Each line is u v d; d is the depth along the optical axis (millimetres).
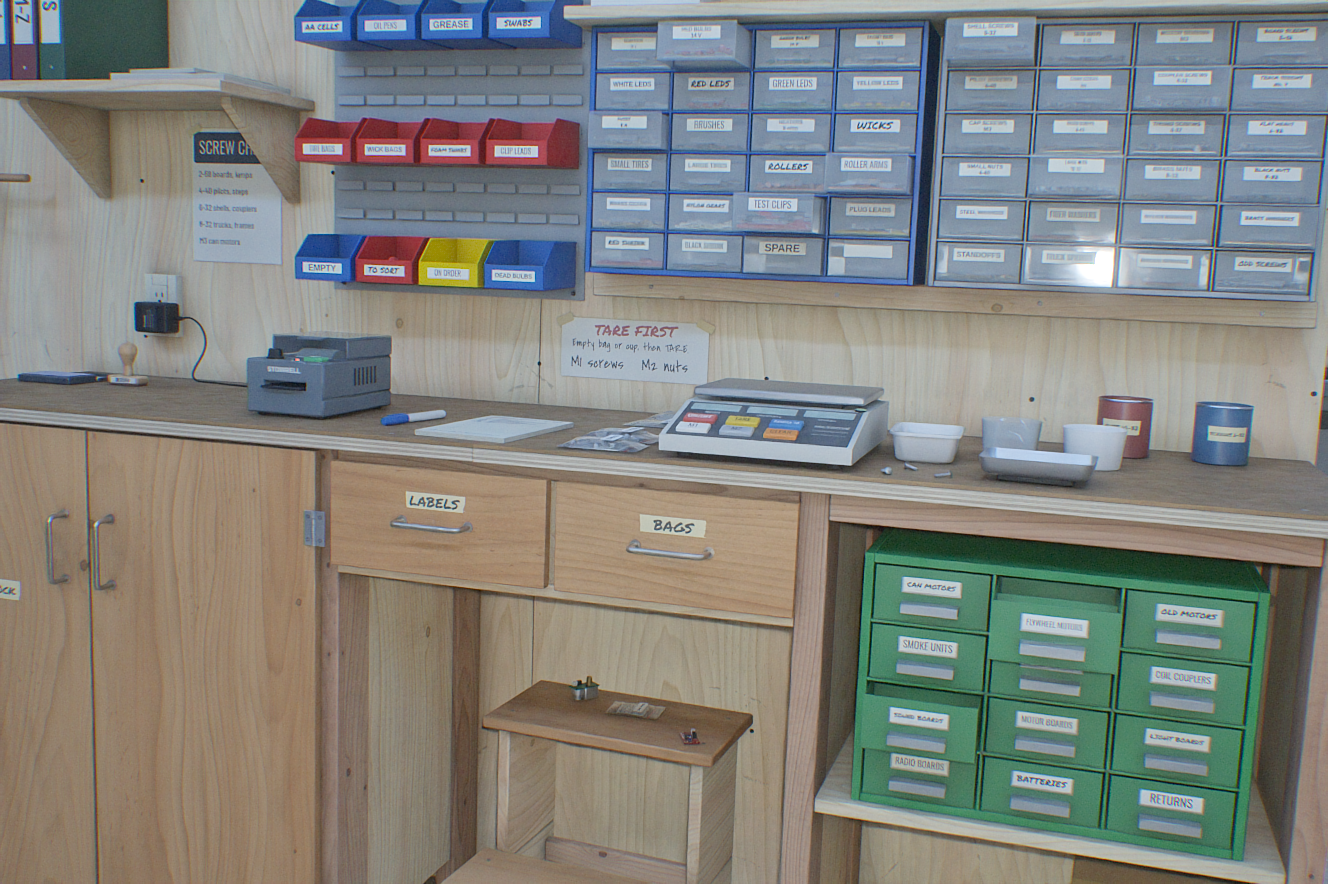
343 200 2329
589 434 1895
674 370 2182
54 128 2332
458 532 1755
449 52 2232
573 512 1734
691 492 1691
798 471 1627
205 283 2441
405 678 2114
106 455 1948
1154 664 1569
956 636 1638
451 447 1768
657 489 1704
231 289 2425
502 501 1763
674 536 1695
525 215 2219
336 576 1876
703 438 1678
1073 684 1588
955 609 1617
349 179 2320
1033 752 1626
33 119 2304
